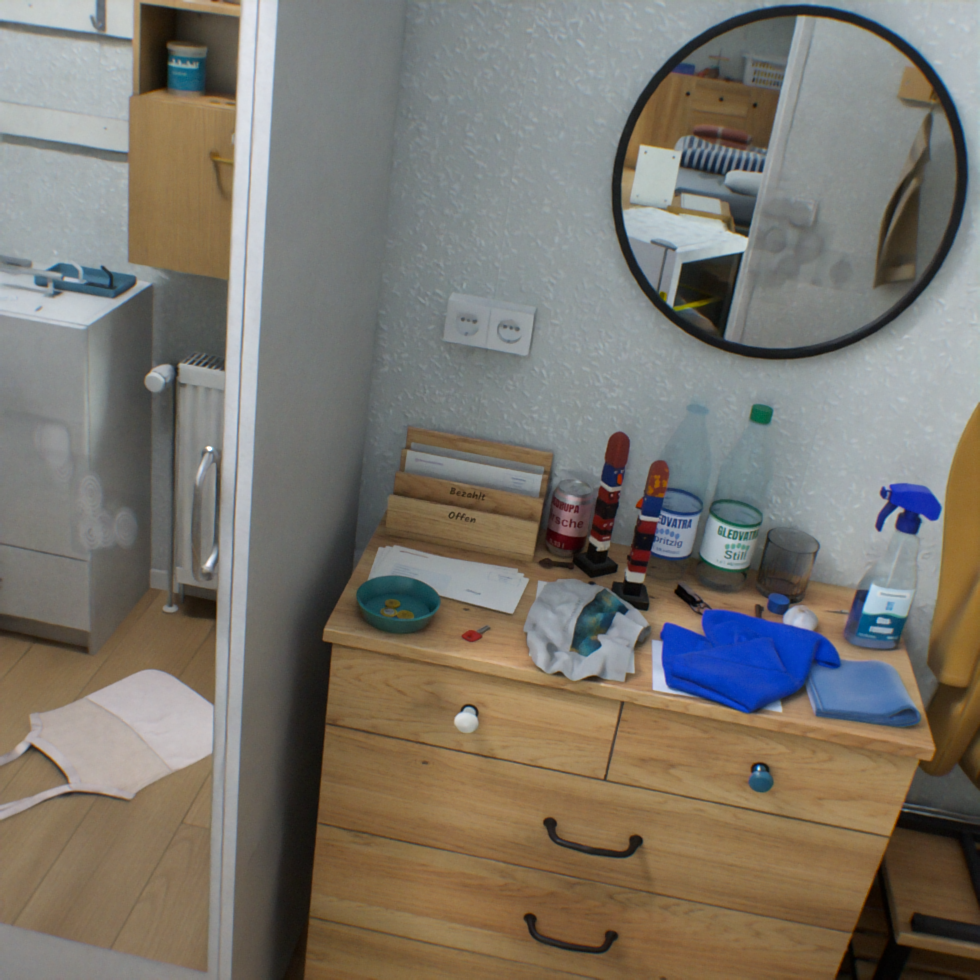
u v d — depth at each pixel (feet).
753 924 5.749
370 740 5.611
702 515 6.312
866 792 5.318
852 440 6.007
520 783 5.587
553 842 5.712
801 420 6.003
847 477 6.096
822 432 6.013
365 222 5.434
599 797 5.553
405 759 5.628
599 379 6.073
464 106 5.591
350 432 5.995
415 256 5.941
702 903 5.747
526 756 5.513
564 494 6.070
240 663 4.747
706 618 5.710
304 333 4.728
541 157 5.639
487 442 6.238
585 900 5.841
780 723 5.181
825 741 5.233
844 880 5.551
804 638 5.501
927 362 5.777
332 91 4.454
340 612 5.463
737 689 5.170
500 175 5.705
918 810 6.780
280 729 5.653
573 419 6.188
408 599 5.606
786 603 5.973
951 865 6.461
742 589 6.171
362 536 6.681
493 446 6.240
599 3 5.305
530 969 6.103
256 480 4.434
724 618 5.734
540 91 5.509
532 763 5.526
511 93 5.533
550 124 5.567
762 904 5.687
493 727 5.470
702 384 6.001
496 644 5.401
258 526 4.584
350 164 4.946
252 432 4.292
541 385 6.134
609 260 5.802
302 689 5.995
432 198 5.802
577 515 6.082
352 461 6.185
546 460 6.229
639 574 5.806
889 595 5.648
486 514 6.043
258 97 3.772
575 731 5.411
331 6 4.221
